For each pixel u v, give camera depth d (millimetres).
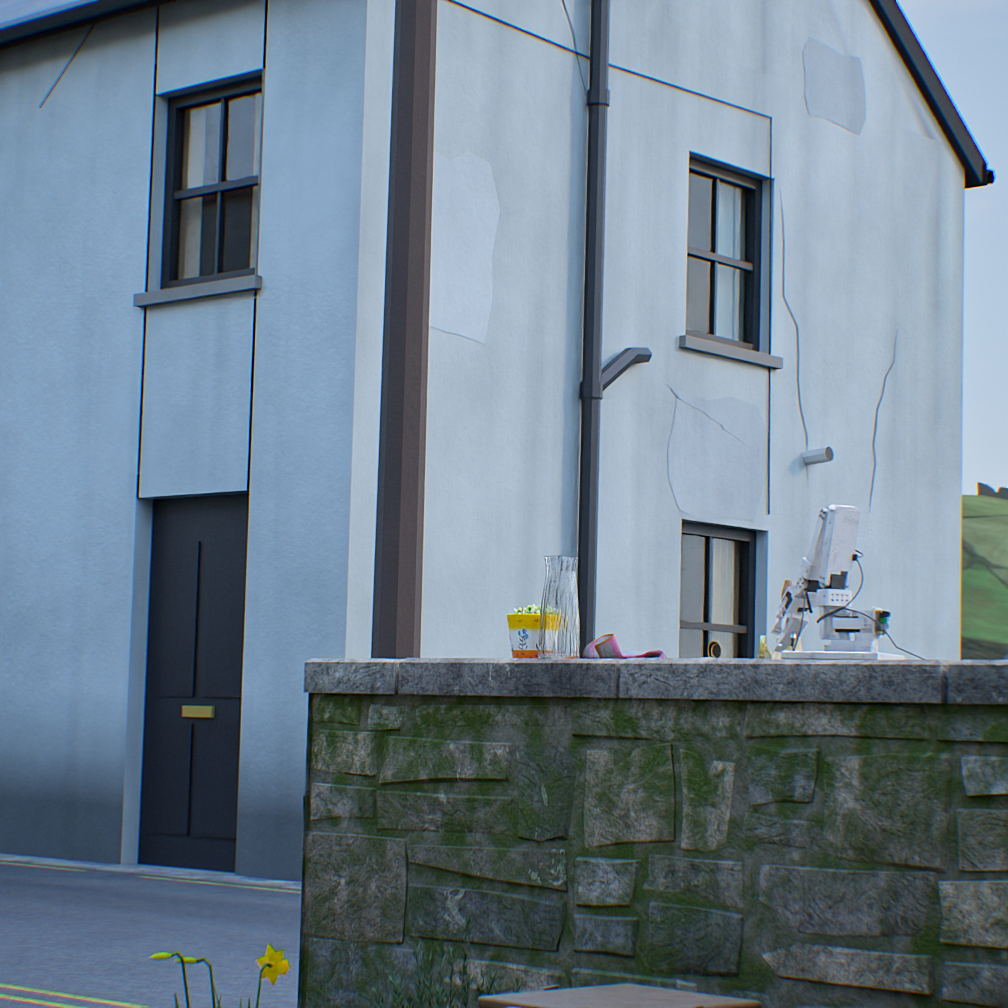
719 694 3993
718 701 4020
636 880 4103
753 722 3962
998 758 3646
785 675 3904
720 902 3979
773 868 3913
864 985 3767
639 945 4088
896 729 3772
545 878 4234
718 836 3995
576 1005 3592
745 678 3959
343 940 4575
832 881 3831
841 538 4031
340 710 4632
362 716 4595
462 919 4363
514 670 4312
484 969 4319
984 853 3646
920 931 3715
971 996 3639
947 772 3703
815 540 4066
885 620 3973
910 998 3717
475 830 4368
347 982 4554
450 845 4408
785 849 3902
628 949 4092
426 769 4457
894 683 3763
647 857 4094
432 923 4415
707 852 4008
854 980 3782
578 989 3811
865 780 3805
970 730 3680
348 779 4606
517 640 4586
